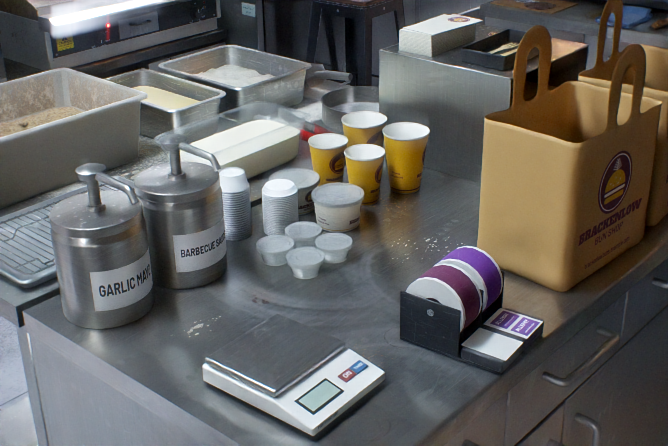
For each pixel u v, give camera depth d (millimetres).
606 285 1561
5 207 1874
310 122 2291
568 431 1668
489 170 1561
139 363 1378
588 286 1559
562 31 3217
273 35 4300
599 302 1537
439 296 1356
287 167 2038
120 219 1416
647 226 1755
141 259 1458
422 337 1393
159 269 1559
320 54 4577
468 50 1887
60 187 1960
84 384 1459
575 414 1671
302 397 1248
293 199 1715
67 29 3705
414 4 4474
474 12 3894
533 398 1509
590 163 1472
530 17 3251
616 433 1871
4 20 3800
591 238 1555
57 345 1472
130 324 1474
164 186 1524
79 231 1390
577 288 1554
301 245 1708
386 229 1761
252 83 2430
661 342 1924
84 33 3768
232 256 1673
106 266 1417
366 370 1313
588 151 1453
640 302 1762
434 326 1372
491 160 1552
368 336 1433
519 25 3321
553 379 1497
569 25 3163
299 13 4387
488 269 1410
